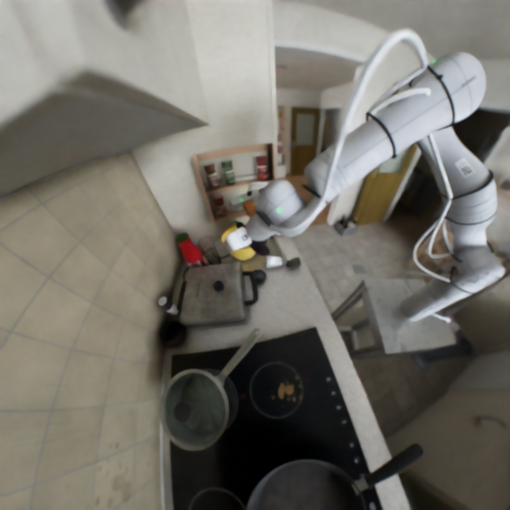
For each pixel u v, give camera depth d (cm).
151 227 48.2
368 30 49.8
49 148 5.9
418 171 207.7
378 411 68.1
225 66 27.1
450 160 13.6
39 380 8.0
